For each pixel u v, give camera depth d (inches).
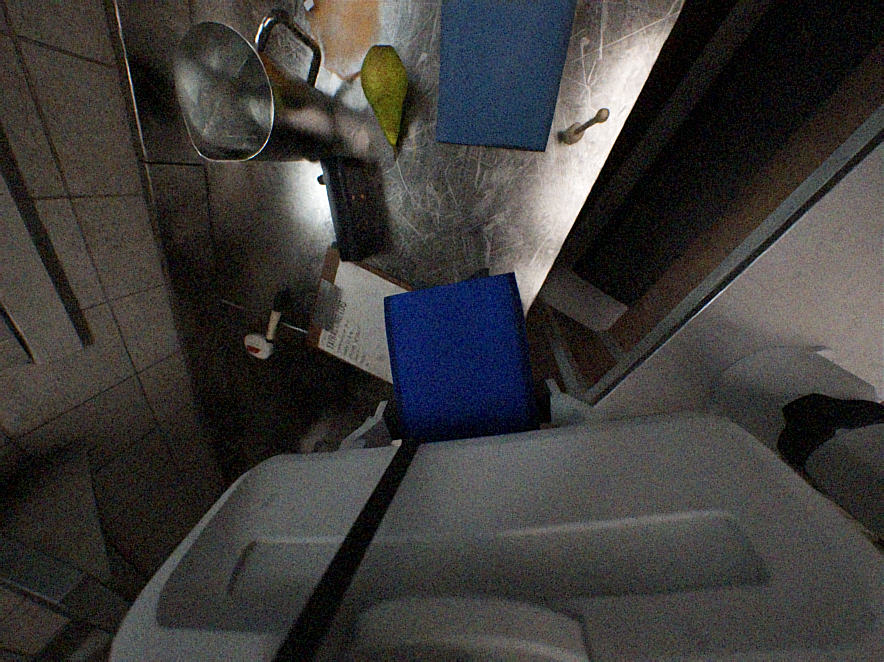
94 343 14.48
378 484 3.53
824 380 12.64
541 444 3.77
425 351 5.63
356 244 14.91
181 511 25.82
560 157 13.28
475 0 10.79
